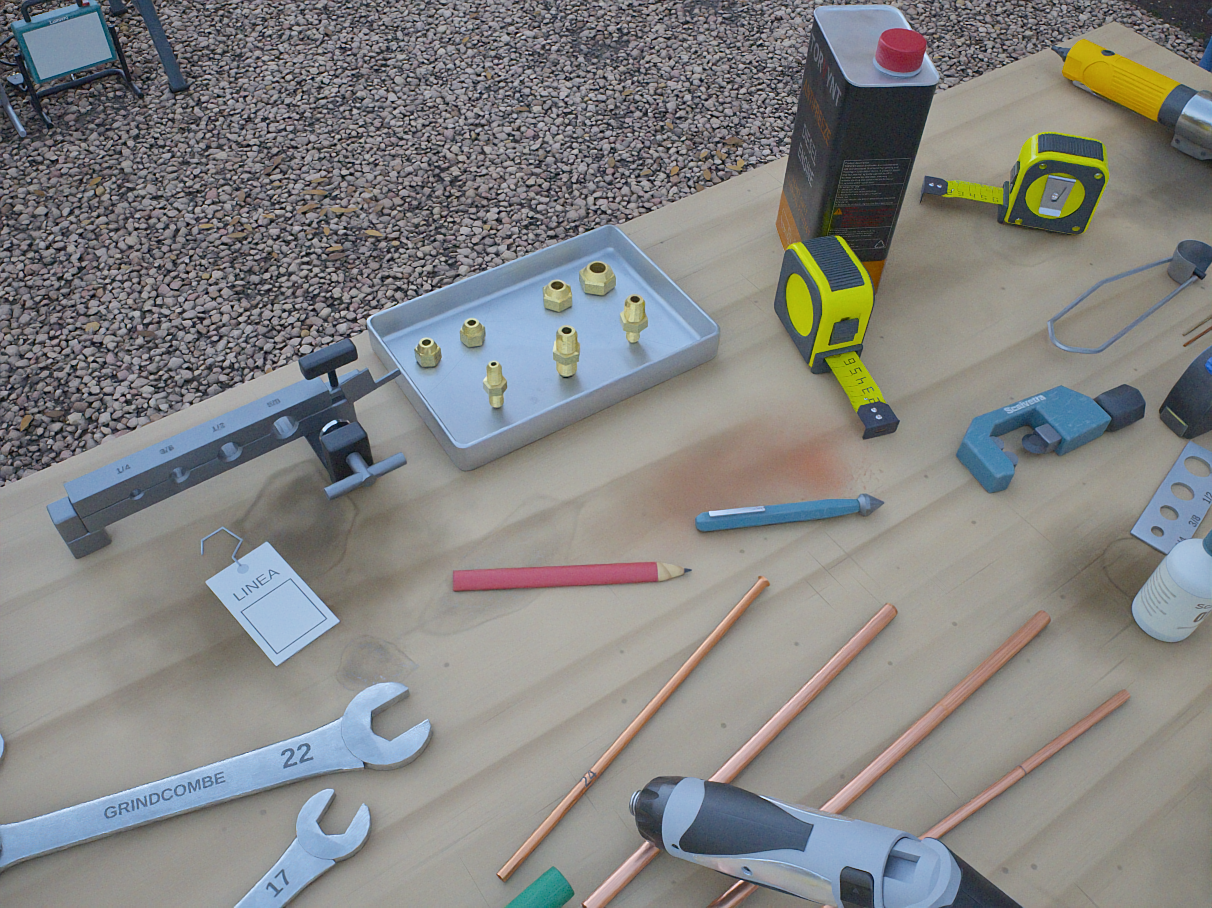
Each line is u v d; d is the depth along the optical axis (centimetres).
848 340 77.1
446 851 55.1
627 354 78.9
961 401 77.4
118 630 62.8
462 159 238.3
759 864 48.5
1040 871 55.3
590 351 79.0
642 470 72.2
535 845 55.0
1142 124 102.7
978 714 61.2
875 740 59.9
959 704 60.9
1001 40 284.2
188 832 55.2
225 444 68.8
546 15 282.7
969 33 287.1
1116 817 57.3
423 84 259.3
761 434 74.6
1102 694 62.2
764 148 246.3
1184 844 56.4
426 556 67.0
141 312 204.2
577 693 61.2
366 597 64.9
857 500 69.6
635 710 60.7
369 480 66.6
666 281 81.2
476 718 60.0
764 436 74.5
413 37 273.4
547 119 250.4
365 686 61.1
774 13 288.0
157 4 280.8
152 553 66.5
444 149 240.8
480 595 65.3
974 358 80.4
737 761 57.9
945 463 73.5
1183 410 74.7
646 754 59.0
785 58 273.7
